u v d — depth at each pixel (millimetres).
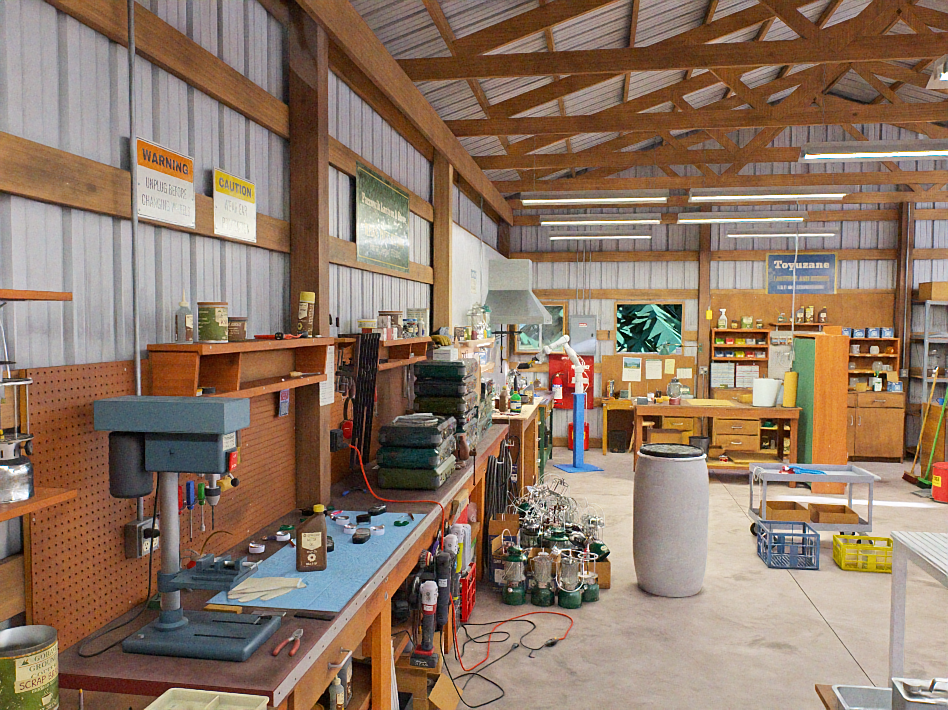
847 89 10199
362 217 4723
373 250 4960
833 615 4850
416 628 3595
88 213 2262
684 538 5089
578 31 5855
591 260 11057
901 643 3478
